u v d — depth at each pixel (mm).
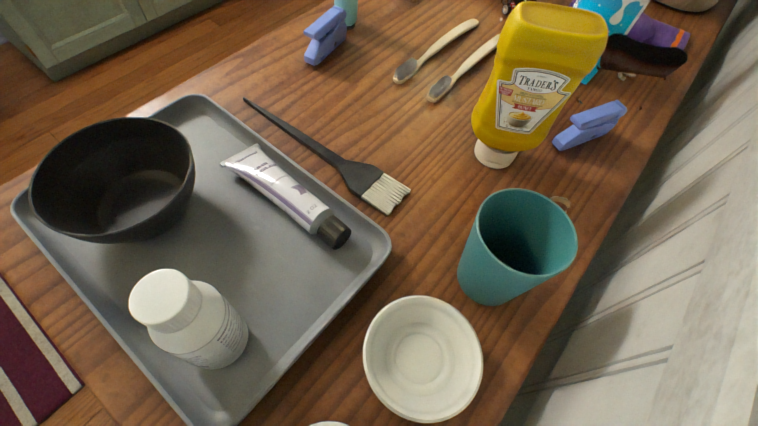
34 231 296
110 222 306
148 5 1558
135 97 1494
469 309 297
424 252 321
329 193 327
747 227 168
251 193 337
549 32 252
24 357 979
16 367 966
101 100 1476
